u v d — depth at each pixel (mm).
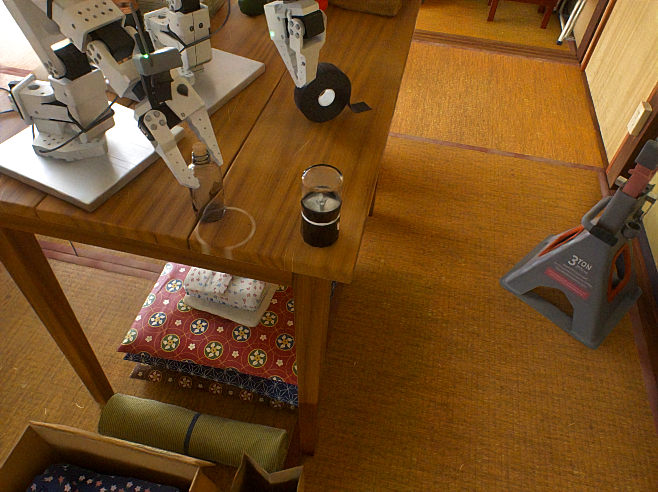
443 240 1585
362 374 1253
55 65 552
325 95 755
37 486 868
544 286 1479
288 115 772
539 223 1661
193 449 1045
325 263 572
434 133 1983
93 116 617
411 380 1249
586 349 1337
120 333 1299
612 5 2166
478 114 2093
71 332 951
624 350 1341
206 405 1178
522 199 1738
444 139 1959
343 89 739
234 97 799
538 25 2727
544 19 2661
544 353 1322
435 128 2007
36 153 653
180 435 1048
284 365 1078
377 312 1383
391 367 1270
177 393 1195
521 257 1553
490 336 1349
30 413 1146
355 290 1431
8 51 2252
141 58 433
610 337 1367
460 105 2134
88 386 1102
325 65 714
